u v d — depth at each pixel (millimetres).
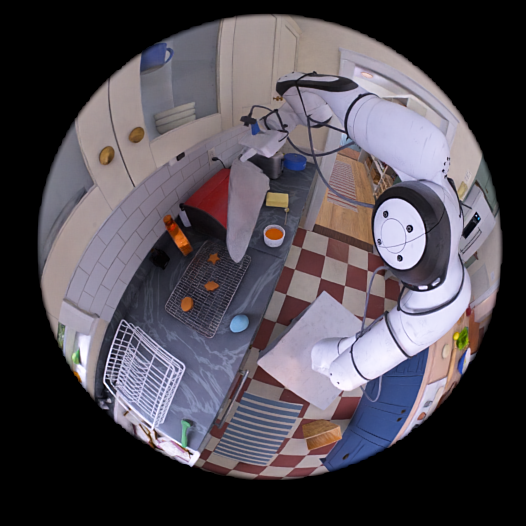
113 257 428
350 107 143
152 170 262
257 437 632
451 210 74
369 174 3134
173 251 734
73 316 175
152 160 248
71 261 105
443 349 345
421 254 89
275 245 766
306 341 577
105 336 347
